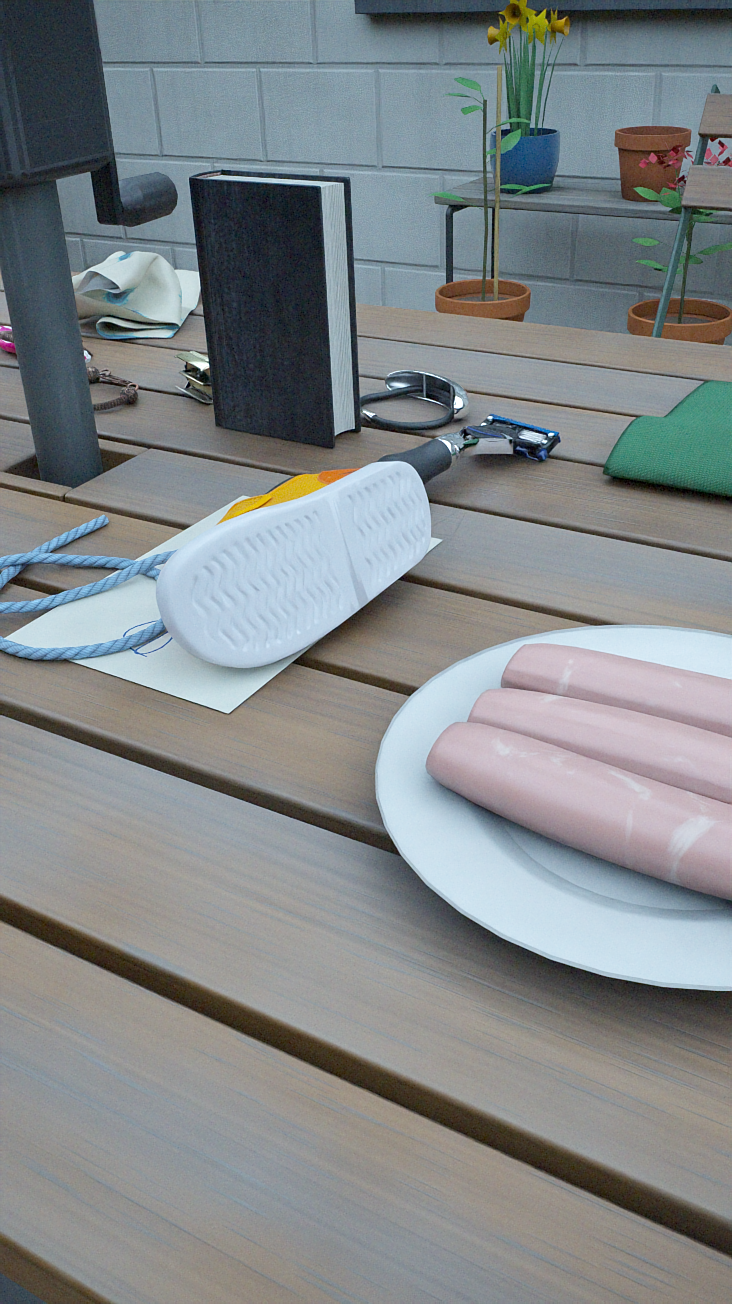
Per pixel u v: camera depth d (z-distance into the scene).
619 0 2.074
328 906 0.368
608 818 0.356
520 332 0.905
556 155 2.114
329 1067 0.327
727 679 0.413
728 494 0.612
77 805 0.417
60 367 0.661
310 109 2.523
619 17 2.128
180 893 0.376
